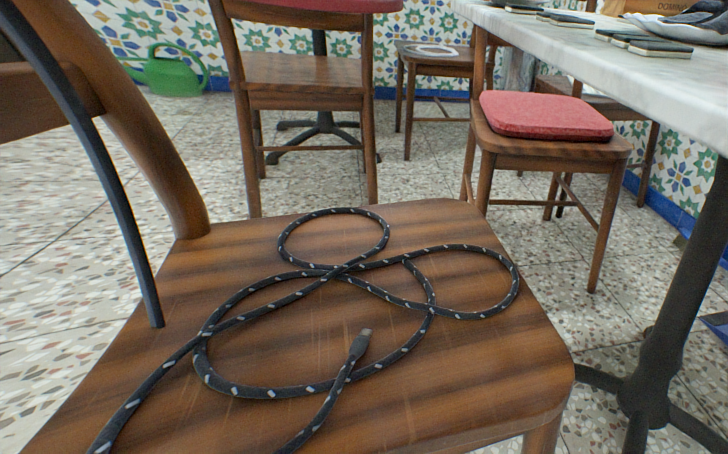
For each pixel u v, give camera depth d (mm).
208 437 334
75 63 426
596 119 1075
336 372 383
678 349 739
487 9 574
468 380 390
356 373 375
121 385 368
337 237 558
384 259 516
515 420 366
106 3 2112
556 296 1186
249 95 1119
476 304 477
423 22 2496
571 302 1172
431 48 1885
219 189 1471
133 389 365
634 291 1252
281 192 1501
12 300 1033
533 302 492
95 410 355
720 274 1391
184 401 355
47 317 992
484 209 1023
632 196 1830
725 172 598
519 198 1681
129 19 2145
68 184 1414
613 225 1584
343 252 532
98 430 343
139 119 456
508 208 1597
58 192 1374
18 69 392
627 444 749
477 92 1223
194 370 377
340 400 361
